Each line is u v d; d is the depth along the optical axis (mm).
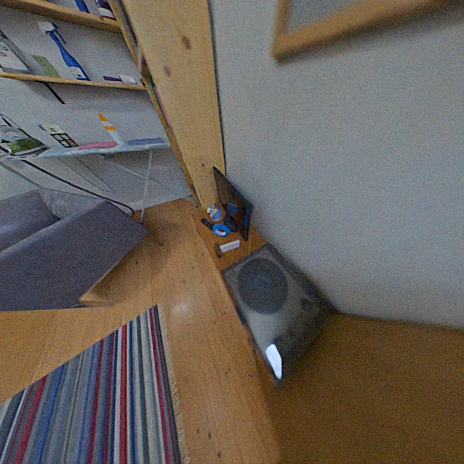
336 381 259
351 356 282
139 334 779
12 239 675
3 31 636
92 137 1041
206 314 870
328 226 348
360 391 218
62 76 797
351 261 333
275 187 473
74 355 706
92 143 966
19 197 716
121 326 806
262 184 539
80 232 634
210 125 579
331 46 201
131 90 984
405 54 153
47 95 813
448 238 183
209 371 682
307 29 201
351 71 195
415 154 177
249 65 345
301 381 314
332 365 294
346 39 186
